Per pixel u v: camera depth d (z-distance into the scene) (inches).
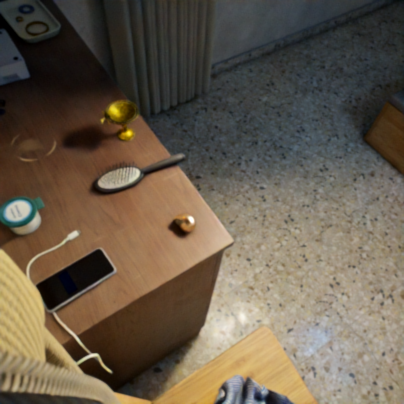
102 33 71.45
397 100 77.13
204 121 88.47
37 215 33.22
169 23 71.76
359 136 89.71
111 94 43.33
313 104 94.37
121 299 30.95
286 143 86.78
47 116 40.79
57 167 37.38
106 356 40.28
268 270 69.73
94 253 32.48
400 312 67.54
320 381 60.46
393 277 71.01
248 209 76.47
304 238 73.91
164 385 58.38
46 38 47.16
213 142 85.24
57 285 30.70
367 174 83.73
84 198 35.74
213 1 73.50
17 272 7.85
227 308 65.40
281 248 72.36
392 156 84.27
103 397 8.18
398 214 78.67
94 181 36.85
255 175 81.19
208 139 85.60
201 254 33.61
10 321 6.58
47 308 29.66
